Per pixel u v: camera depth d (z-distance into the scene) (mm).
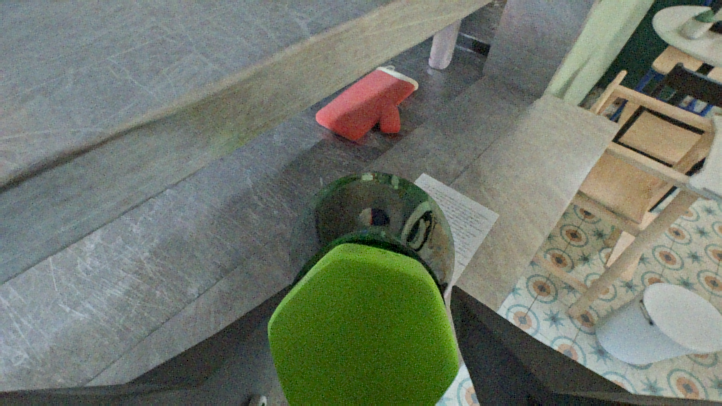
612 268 1161
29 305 472
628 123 1358
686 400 52
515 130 745
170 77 124
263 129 154
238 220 572
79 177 106
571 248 1611
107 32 143
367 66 186
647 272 1543
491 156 690
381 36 180
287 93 152
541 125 759
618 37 1604
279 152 679
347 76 178
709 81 1078
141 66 128
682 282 1517
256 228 563
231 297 488
